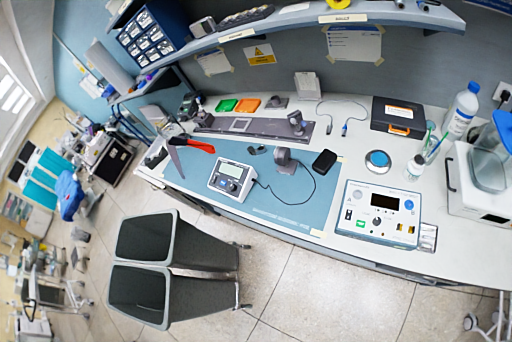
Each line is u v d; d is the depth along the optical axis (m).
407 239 0.329
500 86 0.204
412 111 0.483
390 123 0.507
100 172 2.665
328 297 1.018
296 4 0.427
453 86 0.369
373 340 0.712
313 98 0.784
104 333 1.454
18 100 2.126
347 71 0.626
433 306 0.620
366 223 0.402
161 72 1.060
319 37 0.559
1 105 1.463
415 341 0.557
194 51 0.596
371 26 0.415
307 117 0.746
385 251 0.384
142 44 0.659
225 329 1.147
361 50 0.513
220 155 0.841
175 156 0.762
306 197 0.573
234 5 0.568
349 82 0.666
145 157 1.652
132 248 0.973
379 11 0.239
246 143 0.812
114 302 0.713
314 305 1.026
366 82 0.618
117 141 2.833
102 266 2.089
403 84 0.518
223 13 0.619
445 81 0.381
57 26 0.972
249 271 1.355
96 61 0.972
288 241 1.363
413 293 0.749
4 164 2.836
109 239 2.319
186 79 1.122
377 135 0.563
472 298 0.460
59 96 3.916
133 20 0.563
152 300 0.949
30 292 1.192
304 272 1.186
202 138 0.972
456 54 0.281
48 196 3.649
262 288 1.241
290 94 0.872
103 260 2.144
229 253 1.217
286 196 0.605
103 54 0.978
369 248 0.410
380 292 0.872
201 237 0.962
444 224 0.323
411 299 0.735
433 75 0.402
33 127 3.771
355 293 0.951
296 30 0.576
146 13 0.558
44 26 0.859
